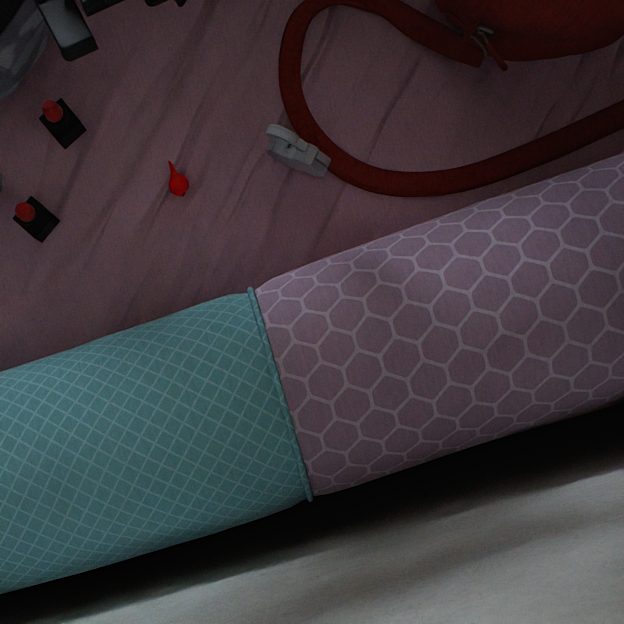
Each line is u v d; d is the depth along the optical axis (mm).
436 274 926
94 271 1069
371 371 924
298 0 1040
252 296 964
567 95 1036
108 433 942
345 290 937
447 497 1051
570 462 1047
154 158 1055
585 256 911
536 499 910
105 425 942
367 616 683
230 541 1180
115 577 1163
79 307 1075
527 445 1253
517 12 954
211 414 934
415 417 936
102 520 960
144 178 1057
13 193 1068
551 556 702
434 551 820
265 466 946
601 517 773
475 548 789
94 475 945
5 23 995
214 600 877
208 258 1064
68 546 972
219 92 1050
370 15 1038
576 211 922
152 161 1055
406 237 957
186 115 1052
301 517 1204
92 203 1066
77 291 1072
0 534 961
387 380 924
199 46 1043
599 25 962
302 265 1060
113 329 1075
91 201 1066
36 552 973
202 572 1031
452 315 918
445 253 932
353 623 676
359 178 1047
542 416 964
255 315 948
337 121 1048
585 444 1133
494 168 1042
